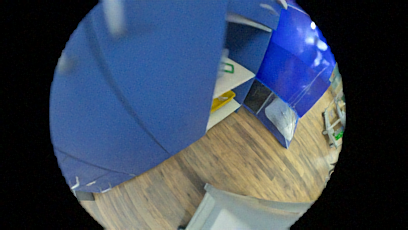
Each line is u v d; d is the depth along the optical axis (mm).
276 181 499
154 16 89
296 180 456
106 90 120
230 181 546
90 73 83
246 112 879
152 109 221
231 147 690
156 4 75
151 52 132
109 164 234
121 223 263
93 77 90
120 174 326
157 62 152
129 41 97
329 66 145
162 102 227
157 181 533
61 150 70
